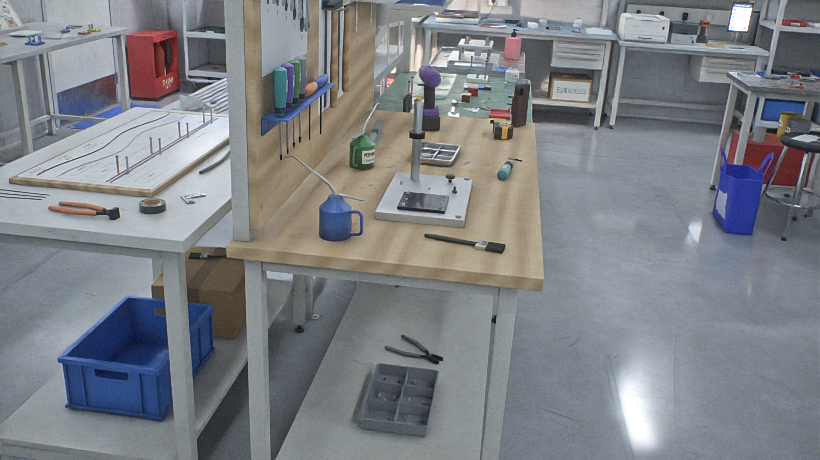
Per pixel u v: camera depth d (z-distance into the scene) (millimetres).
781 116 4719
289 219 1838
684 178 5276
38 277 3357
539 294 3449
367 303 2851
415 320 2746
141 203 1837
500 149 2533
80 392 2134
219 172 2153
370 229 1803
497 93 3679
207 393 2258
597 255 3909
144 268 3497
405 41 4026
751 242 4191
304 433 2103
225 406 2535
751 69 6212
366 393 2300
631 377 2830
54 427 2071
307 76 1956
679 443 2468
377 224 1836
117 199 1908
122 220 1779
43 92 5405
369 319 2735
